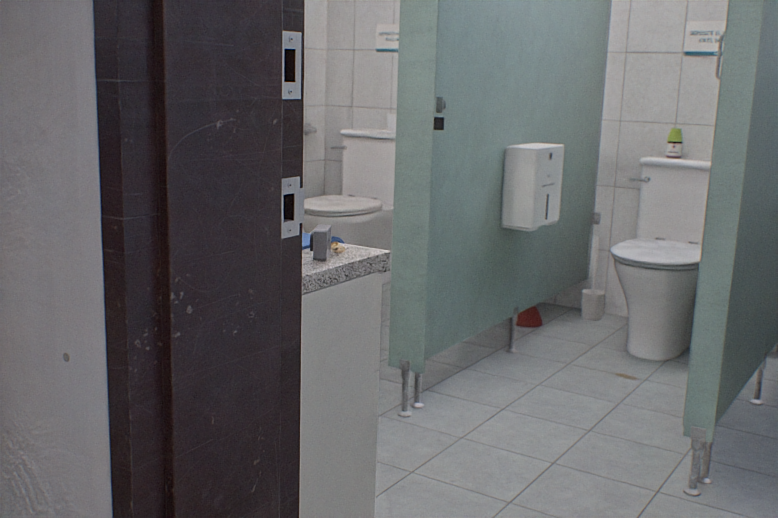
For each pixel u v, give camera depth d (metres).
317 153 5.015
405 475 2.499
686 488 2.441
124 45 0.687
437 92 2.826
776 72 2.524
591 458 2.644
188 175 0.747
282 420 0.928
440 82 2.833
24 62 0.754
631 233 4.159
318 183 5.063
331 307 1.376
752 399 3.140
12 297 0.819
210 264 0.785
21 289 0.809
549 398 3.131
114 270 0.727
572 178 3.941
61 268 0.772
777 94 2.587
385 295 4.524
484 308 3.355
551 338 3.854
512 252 3.501
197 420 0.800
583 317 4.178
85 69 0.712
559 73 3.646
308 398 1.358
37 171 0.768
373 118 4.852
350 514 1.511
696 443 2.397
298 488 0.971
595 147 4.136
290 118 0.869
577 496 2.401
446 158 2.938
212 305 0.795
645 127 4.042
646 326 3.567
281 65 0.828
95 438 0.784
